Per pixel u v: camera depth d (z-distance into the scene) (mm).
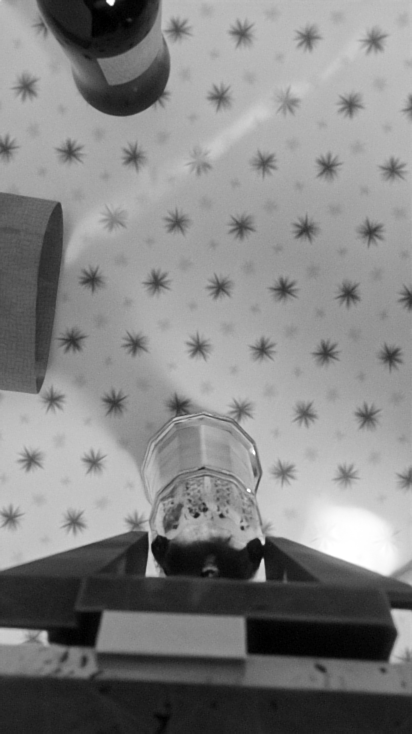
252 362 322
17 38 316
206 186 319
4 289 306
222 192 319
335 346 322
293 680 76
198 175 318
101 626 78
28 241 297
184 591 83
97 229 320
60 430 324
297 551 140
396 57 316
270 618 79
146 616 79
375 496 325
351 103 317
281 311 321
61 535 326
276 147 318
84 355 322
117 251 320
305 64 316
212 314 321
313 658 79
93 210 319
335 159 318
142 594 83
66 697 73
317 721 71
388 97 317
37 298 320
